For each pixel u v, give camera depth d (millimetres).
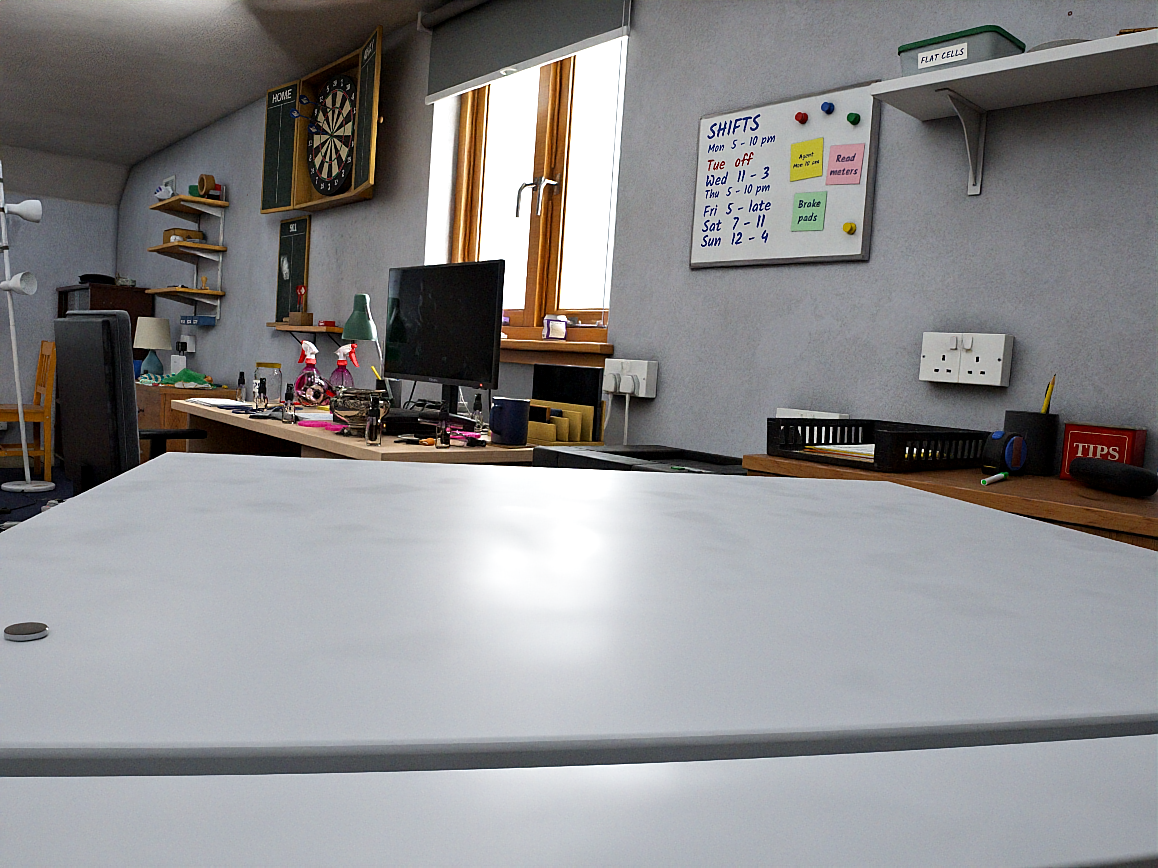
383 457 1593
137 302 5140
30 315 5636
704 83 1950
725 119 1888
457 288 2194
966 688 196
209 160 4471
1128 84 1279
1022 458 1309
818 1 1722
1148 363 1288
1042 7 1396
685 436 2000
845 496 518
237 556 273
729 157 1881
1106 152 1328
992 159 1465
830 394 1712
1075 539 414
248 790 130
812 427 1467
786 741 167
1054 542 401
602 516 393
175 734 146
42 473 5512
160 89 3864
